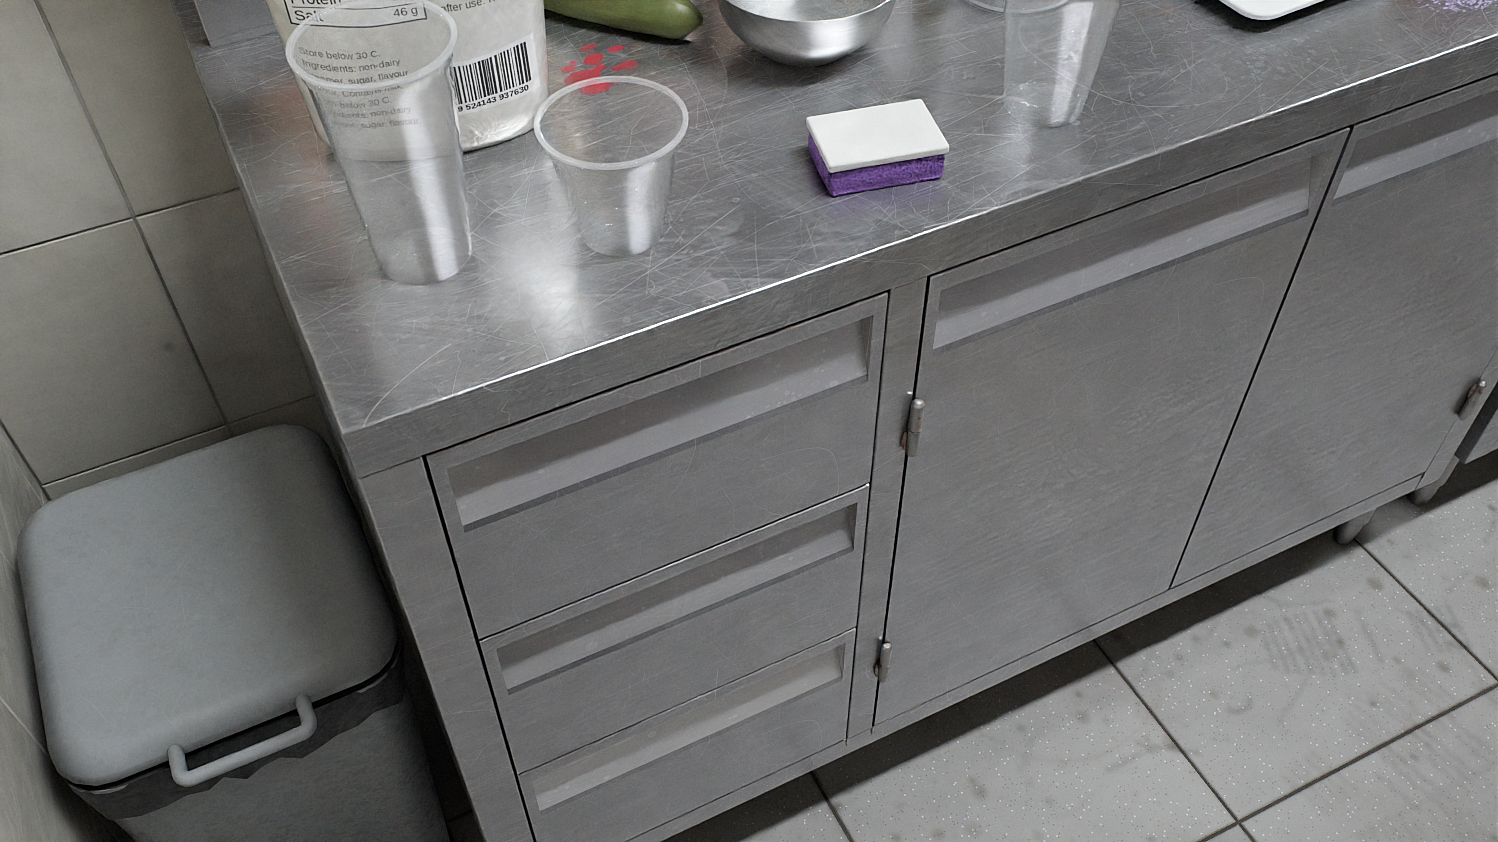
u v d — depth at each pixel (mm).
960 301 974
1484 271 1303
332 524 1177
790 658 1199
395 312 838
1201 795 1525
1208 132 954
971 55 1023
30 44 1144
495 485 874
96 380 1400
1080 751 1563
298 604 1120
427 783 1304
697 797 1304
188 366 1440
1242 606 1696
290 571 1143
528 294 848
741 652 1151
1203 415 1242
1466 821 1502
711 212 900
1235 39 1033
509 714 1052
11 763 1009
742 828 1504
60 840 1059
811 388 949
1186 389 1193
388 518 836
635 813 1267
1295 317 1194
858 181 904
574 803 1199
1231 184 1008
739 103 984
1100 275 1020
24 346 1336
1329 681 1623
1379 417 1428
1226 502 1399
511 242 882
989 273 974
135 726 1046
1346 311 1230
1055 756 1559
